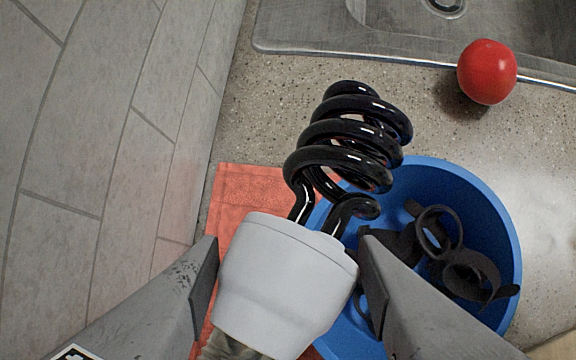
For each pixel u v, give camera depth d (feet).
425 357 0.232
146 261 0.925
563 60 1.615
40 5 0.477
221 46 1.244
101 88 0.683
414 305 0.295
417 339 0.252
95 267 0.717
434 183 0.940
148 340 0.249
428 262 0.933
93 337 0.244
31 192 0.530
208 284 0.381
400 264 0.367
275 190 1.196
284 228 0.379
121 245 0.810
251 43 1.362
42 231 0.561
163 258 1.014
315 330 0.375
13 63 0.452
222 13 1.208
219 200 1.217
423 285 0.325
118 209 0.791
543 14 1.793
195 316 0.320
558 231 1.016
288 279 0.360
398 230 1.096
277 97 1.290
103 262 0.744
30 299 0.527
